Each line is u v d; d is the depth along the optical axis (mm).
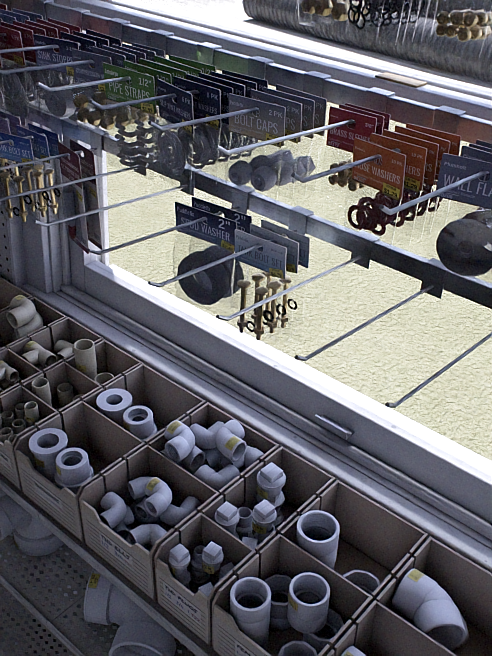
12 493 1271
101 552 1165
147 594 1118
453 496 1144
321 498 1134
